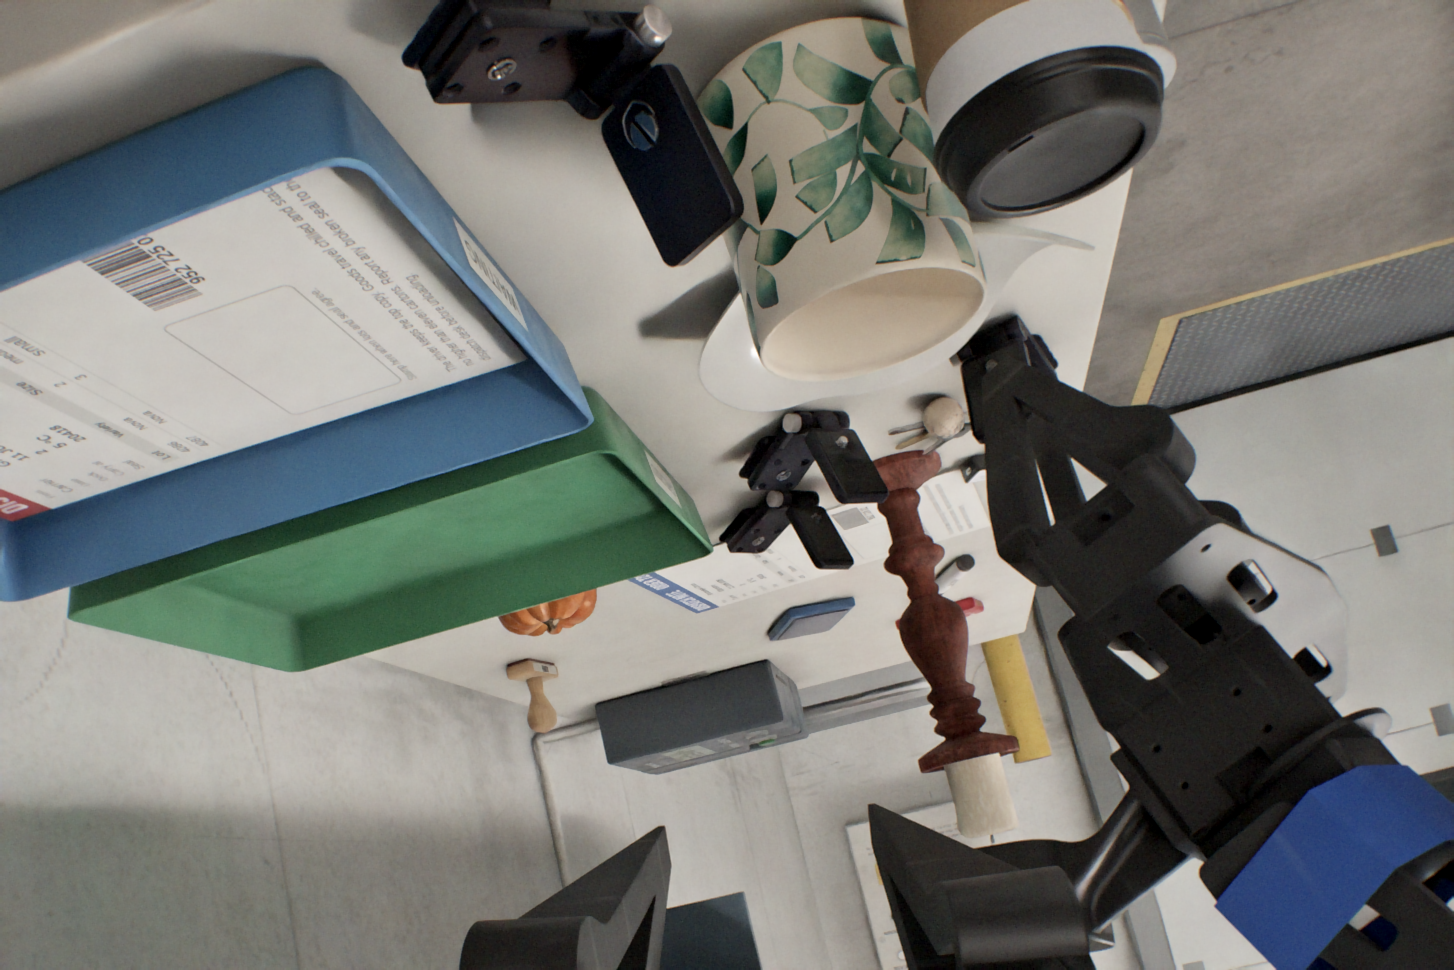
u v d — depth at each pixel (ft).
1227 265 9.730
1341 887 0.900
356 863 3.735
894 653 5.809
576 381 1.986
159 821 2.881
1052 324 2.422
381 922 3.790
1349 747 0.965
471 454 2.074
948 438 2.882
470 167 1.543
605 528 2.987
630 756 5.287
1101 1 1.090
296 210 1.505
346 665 4.015
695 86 1.484
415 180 1.444
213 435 2.042
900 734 13.379
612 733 5.319
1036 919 0.622
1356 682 12.087
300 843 3.456
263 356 1.829
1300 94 7.417
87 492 2.147
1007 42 1.082
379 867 3.870
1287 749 0.985
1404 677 11.986
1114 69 1.066
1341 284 10.569
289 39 1.263
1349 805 0.913
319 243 1.583
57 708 2.645
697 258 1.879
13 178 1.366
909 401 2.657
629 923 0.760
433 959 4.067
